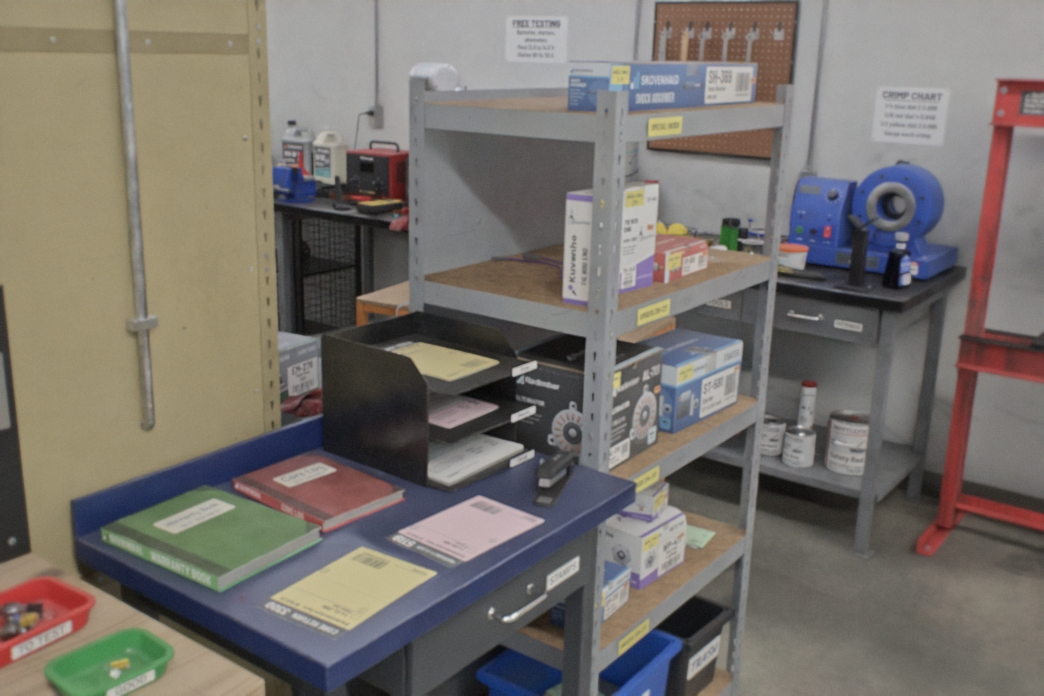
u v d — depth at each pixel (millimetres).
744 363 4445
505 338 1947
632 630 2156
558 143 2430
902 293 3373
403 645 1396
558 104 2061
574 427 2017
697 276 2181
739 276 2264
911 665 2942
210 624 1418
